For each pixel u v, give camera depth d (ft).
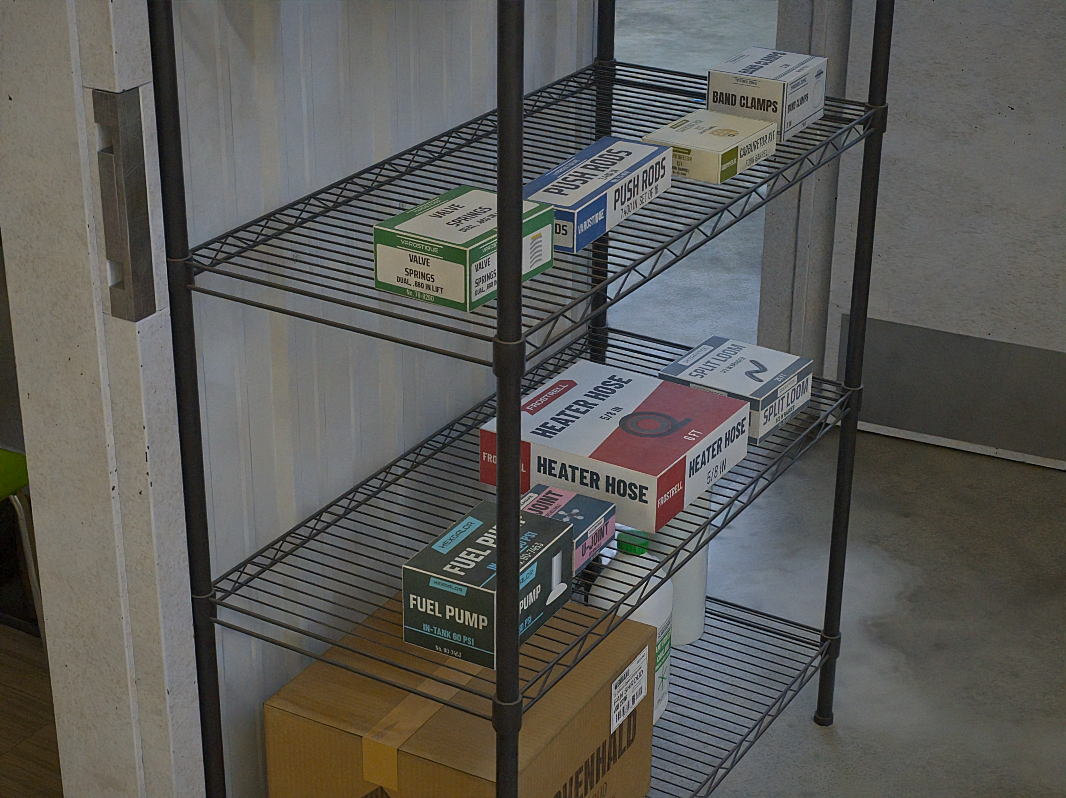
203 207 7.373
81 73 6.617
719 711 10.290
